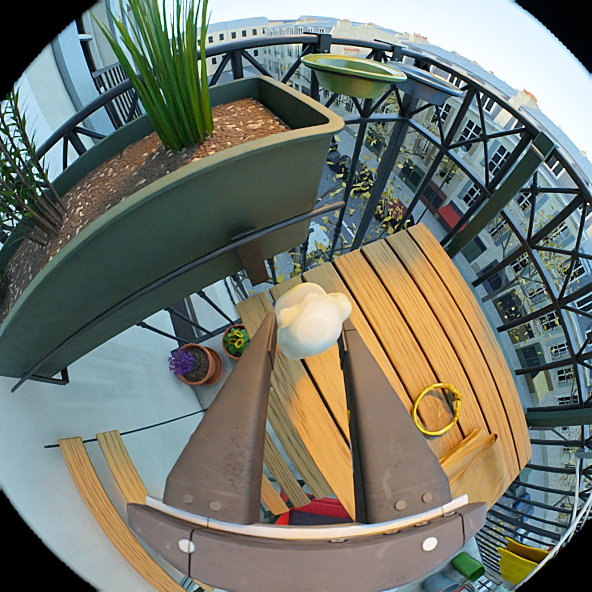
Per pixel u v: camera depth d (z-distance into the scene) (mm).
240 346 812
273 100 163
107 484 200
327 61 162
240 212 152
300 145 118
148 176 128
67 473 124
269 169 127
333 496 747
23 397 115
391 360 282
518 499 253
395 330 294
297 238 230
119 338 531
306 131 108
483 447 204
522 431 226
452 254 367
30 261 101
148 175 128
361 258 332
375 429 79
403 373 273
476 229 290
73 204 119
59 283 91
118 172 135
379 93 162
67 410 217
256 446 76
